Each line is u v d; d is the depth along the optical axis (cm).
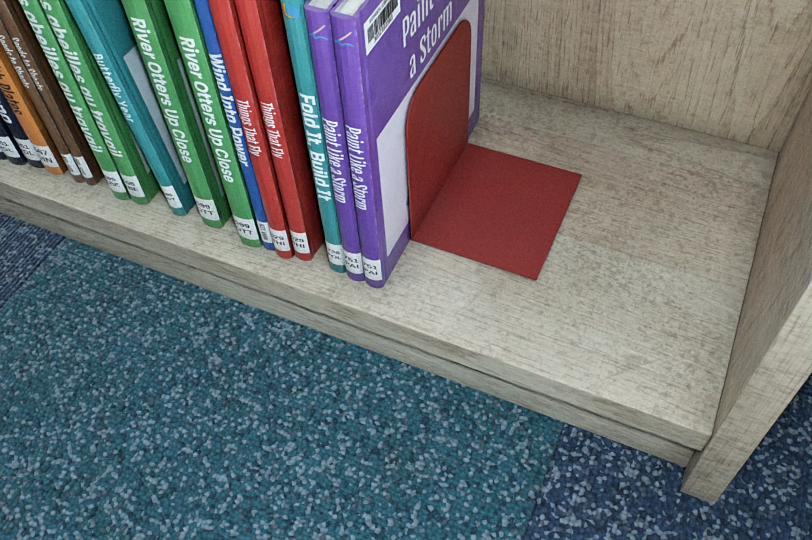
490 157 67.6
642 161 67.0
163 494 59.5
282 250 61.3
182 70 53.0
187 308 70.0
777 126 65.3
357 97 45.1
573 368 55.0
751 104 64.7
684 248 61.1
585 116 70.7
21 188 68.0
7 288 72.2
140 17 48.4
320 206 55.4
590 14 64.8
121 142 60.7
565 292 59.0
